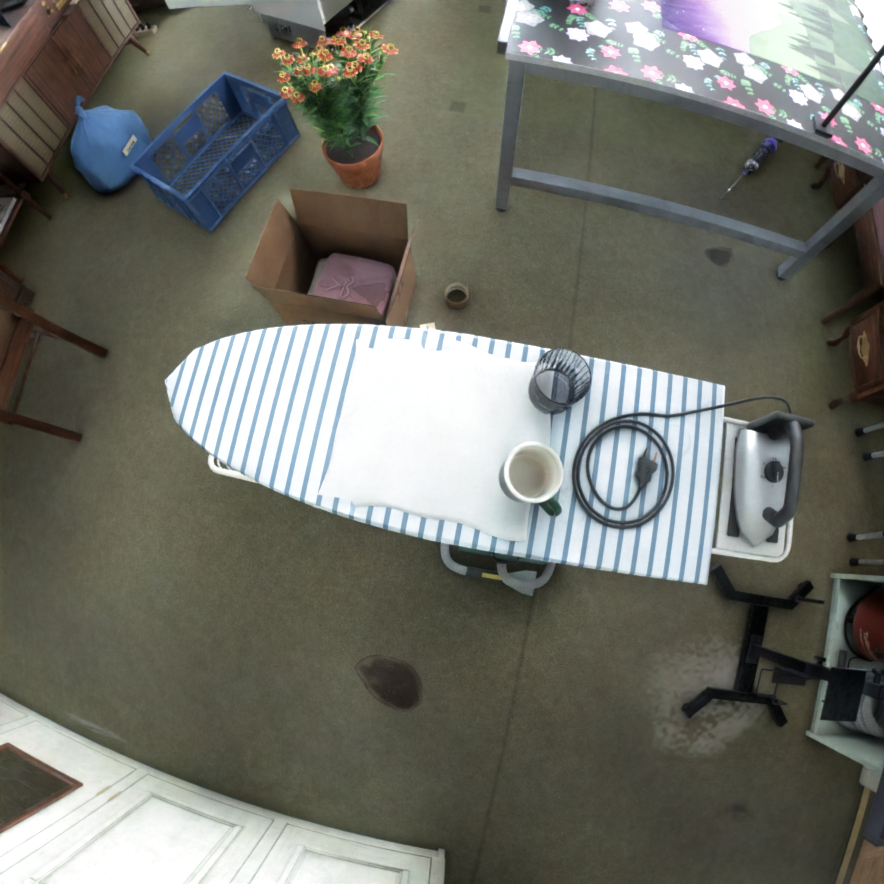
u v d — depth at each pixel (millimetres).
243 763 1507
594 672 1567
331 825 1463
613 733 1522
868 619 1396
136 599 1624
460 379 863
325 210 1509
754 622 1543
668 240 1886
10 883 692
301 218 1558
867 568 1609
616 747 1511
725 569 1627
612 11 1210
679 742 1507
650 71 1154
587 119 2017
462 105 2036
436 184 1944
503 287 1844
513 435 842
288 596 1629
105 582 1635
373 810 1476
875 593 1449
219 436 848
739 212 1918
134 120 1860
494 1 2206
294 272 1658
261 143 2006
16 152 1595
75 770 1248
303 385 865
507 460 739
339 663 1583
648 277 1851
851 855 1367
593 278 1850
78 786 1168
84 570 1644
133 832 1074
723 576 1579
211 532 1674
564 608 1613
